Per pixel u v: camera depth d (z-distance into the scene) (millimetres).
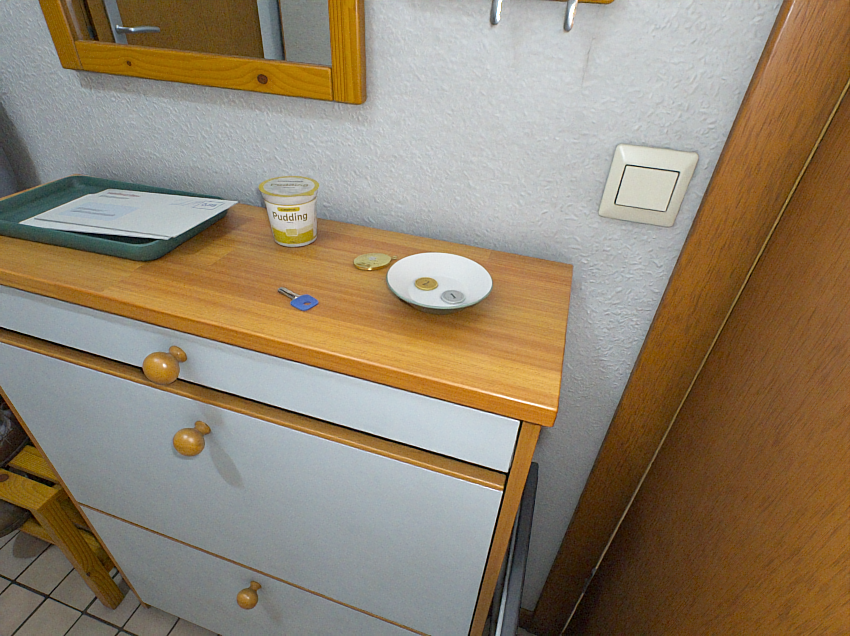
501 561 522
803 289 377
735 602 365
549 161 520
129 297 458
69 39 599
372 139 569
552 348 425
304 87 540
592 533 825
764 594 330
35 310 528
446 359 405
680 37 427
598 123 485
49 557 1165
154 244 507
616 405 675
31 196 608
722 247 500
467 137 533
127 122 665
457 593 589
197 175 679
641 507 666
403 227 622
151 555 863
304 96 546
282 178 560
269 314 446
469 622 622
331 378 437
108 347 524
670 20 422
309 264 528
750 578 352
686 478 526
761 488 367
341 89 528
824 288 348
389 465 484
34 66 661
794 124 424
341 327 435
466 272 499
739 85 433
